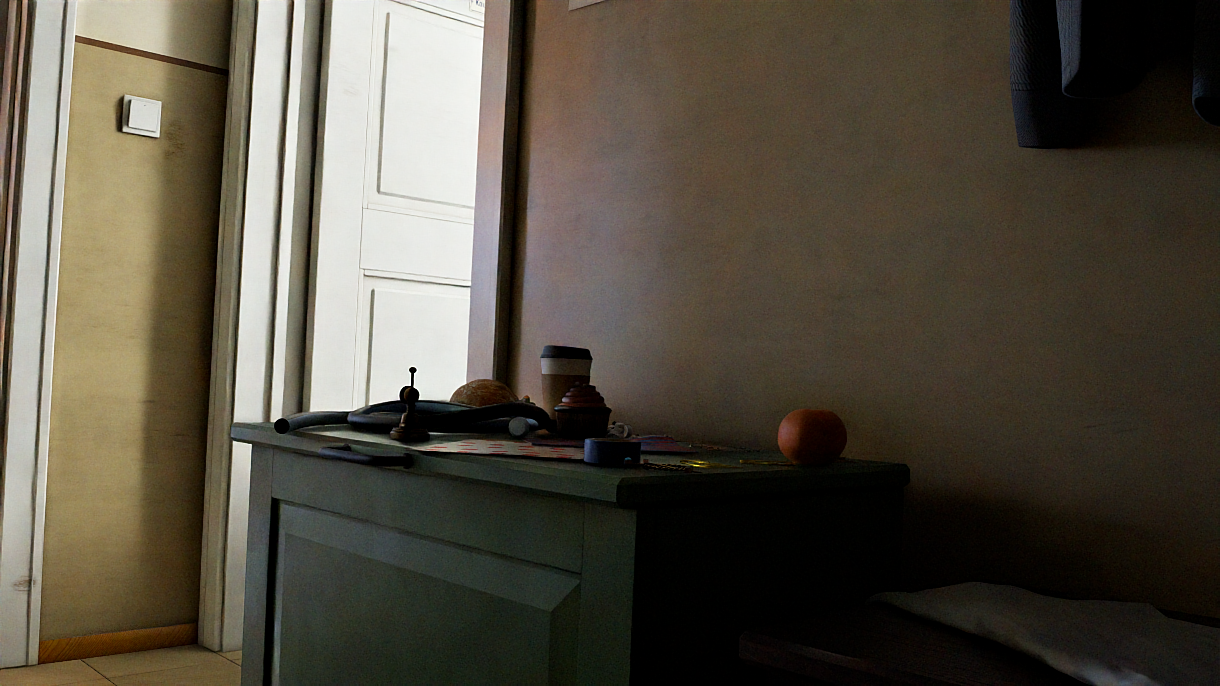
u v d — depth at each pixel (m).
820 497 0.959
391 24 2.506
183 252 2.331
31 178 2.098
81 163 2.181
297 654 1.172
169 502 2.312
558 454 0.949
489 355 1.606
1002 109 1.053
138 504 2.266
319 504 1.150
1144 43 0.844
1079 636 0.744
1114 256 0.966
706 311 1.326
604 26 1.494
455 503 0.968
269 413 2.345
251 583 1.260
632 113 1.443
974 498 1.053
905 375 1.118
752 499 0.894
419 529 1.008
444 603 0.974
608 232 1.466
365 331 2.473
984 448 1.049
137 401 2.264
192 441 2.347
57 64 2.129
